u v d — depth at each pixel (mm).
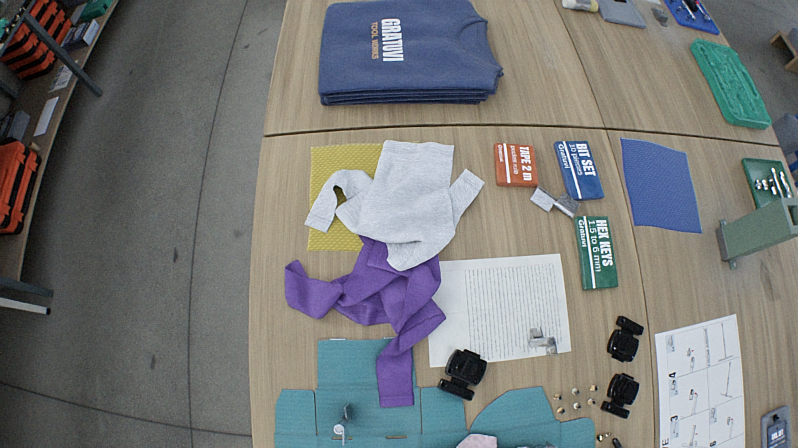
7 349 1257
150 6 2002
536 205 634
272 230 622
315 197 640
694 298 573
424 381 545
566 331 564
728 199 639
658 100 718
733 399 501
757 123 681
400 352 537
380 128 695
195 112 1661
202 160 1572
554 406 526
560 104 704
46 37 1212
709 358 533
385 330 571
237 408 1242
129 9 2017
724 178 656
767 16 2138
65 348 1282
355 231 599
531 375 544
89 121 1686
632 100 714
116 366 1271
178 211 1494
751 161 668
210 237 1456
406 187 625
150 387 1251
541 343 503
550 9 804
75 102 1746
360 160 661
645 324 562
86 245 1445
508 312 577
